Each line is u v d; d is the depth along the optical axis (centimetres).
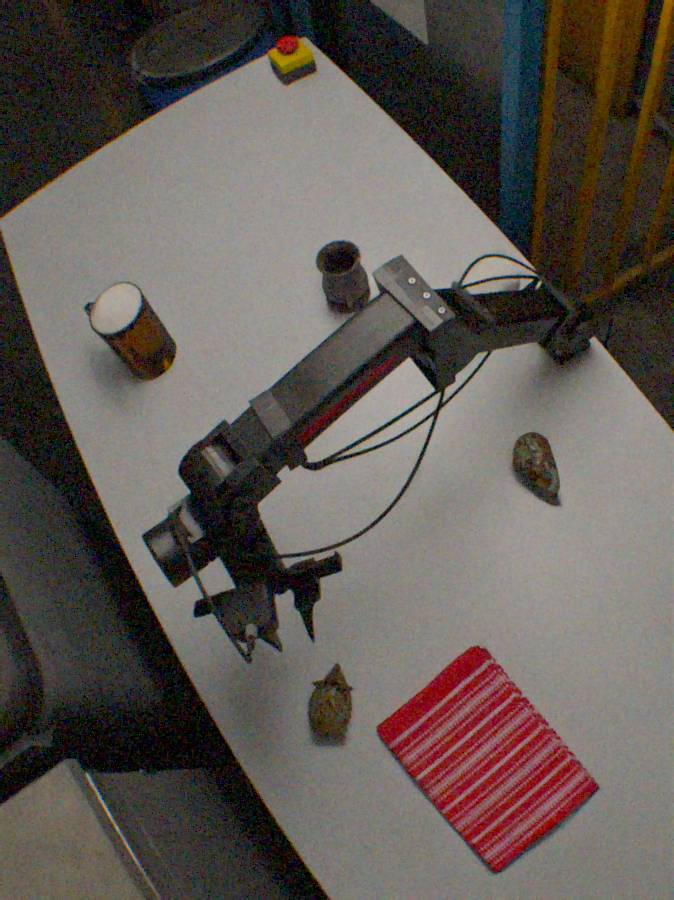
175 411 102.0
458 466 99.1
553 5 81.4
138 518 97.5
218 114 119.9
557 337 90.7
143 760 137.1
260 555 71.3
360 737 89.3
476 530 96.6
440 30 107.0
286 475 99.0
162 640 140.5
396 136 116.5
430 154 146.0
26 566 88.2
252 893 94.7
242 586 69.6
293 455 66.3
